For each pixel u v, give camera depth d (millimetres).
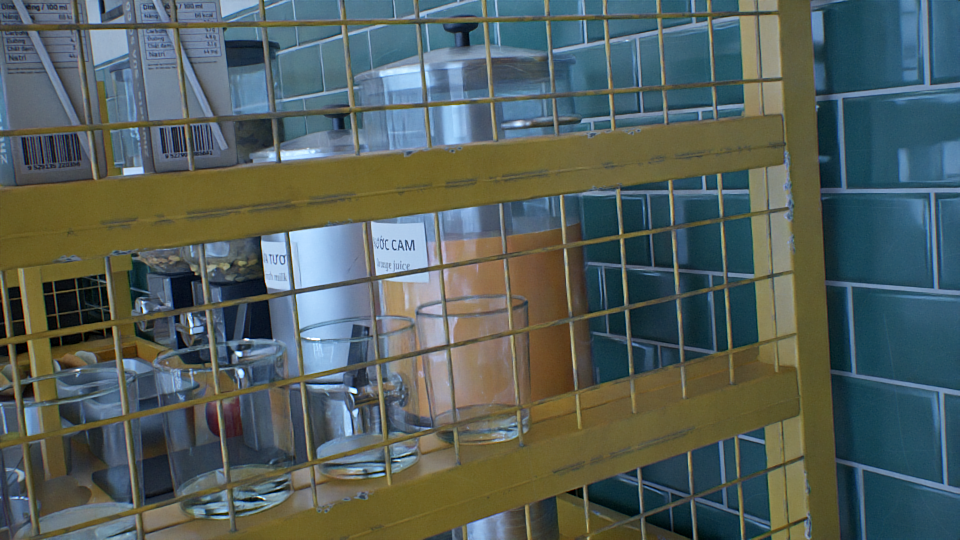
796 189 832
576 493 1224
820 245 851
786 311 844
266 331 1307
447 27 937
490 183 672
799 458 846
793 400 840
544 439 708
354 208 619
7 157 552
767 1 819
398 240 899
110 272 546
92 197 537
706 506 1049
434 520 659
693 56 983
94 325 540
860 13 835
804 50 830
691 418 779
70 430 536
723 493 1029
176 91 593
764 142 810
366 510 632
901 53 810
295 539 607
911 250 825
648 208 1062
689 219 1014
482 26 1251
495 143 673
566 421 746
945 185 795
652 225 1058
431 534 658
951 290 804
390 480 643
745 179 951
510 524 944
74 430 537
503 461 686
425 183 645
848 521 909
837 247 880
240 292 1287
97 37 2555
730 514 1023
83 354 2254
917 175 812
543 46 1162
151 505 560
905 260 830
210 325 577
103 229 541
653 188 1050
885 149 831
